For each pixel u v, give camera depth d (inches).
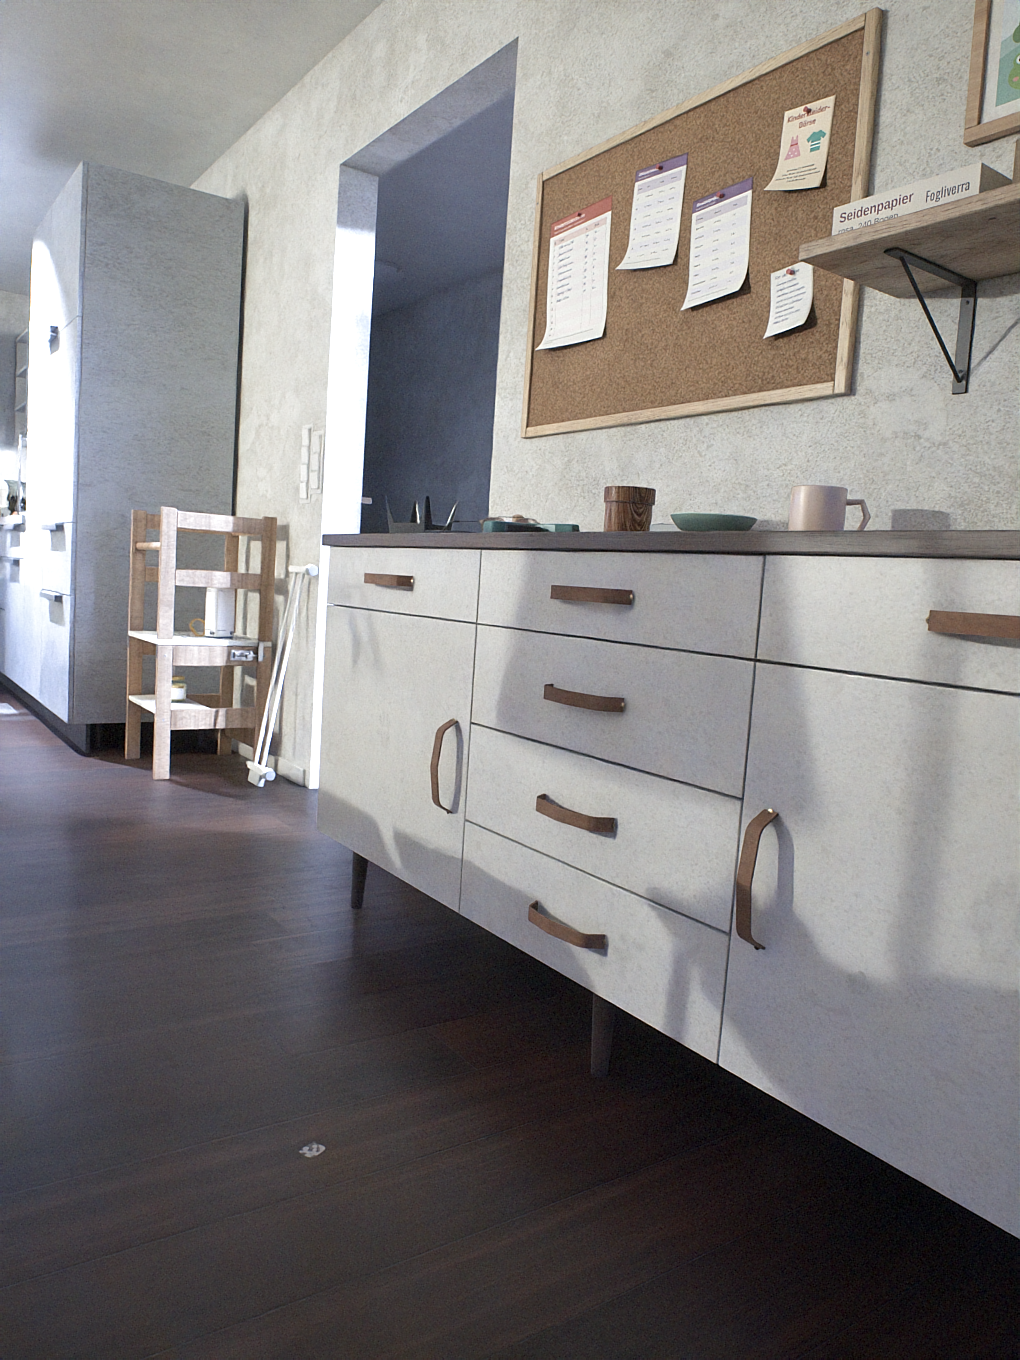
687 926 48.67
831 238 51.86
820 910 42.13
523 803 60.04
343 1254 41.78
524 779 59.95
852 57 60.97
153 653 143.06
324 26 119.65
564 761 56.70
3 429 256.15
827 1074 41.82
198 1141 49.33
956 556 36.69
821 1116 42.07
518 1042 62.58
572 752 56.26
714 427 71.52
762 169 67.05
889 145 59.42
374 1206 45.18
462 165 158.51
